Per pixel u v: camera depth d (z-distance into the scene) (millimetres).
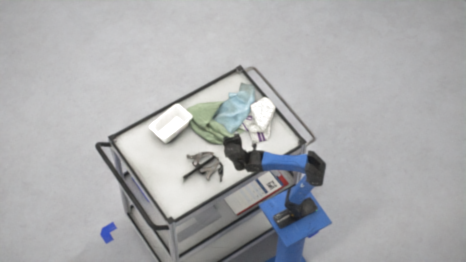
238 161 3232
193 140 3768
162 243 3856
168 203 3585
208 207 3616
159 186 3632
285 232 3482
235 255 4239
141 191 4017
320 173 3188
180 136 3780
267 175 4081
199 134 3773
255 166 3213
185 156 3720
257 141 3760
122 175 4021
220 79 3955
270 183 4055
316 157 3183
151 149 3739
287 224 3492
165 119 3783
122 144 3753
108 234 4497
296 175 3976
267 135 3775
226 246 4243
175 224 3542
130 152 3729
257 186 4045
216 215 3958
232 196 4013
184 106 3874
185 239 3887
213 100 3895
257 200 4002
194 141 3765
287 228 3493
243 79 3966
